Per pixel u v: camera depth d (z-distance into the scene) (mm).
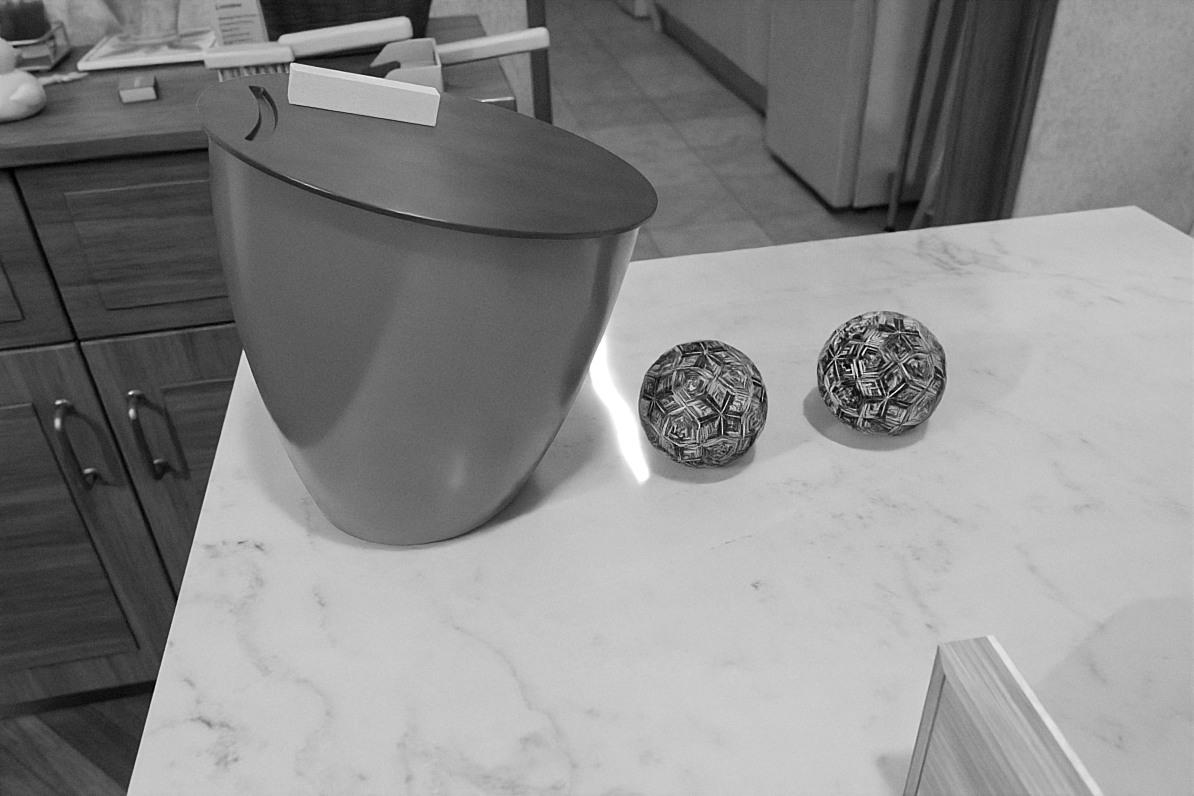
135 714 1398
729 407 579
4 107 968
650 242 2723
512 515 598
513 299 451
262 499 621
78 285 1026
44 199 972
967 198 1738
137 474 1165
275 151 437
